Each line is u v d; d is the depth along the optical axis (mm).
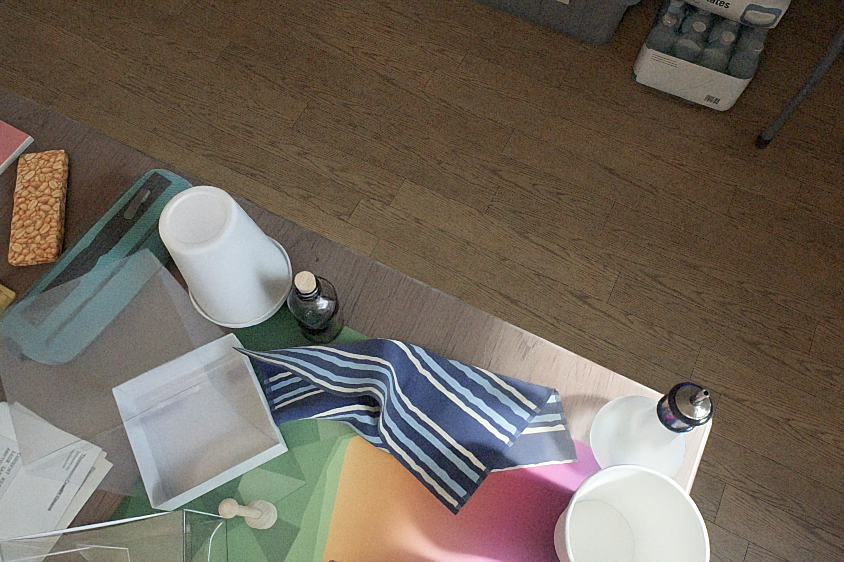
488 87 1623
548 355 566
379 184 1507
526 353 567
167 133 1561
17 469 522
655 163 1535
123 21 1701
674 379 1325
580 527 500
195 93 1609
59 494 514
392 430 523
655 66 1541
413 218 1472
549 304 1390
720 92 1525
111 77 1627
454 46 1675
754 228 1466
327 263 600
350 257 603
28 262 589
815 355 1348
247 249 493
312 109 1592
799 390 1318
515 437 527
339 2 1733
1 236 610
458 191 1501
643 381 1323
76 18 1704
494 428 531
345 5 1729
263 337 568
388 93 1613
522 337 573
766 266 1429
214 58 1654
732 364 1339
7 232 611
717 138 1564
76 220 617
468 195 1497
